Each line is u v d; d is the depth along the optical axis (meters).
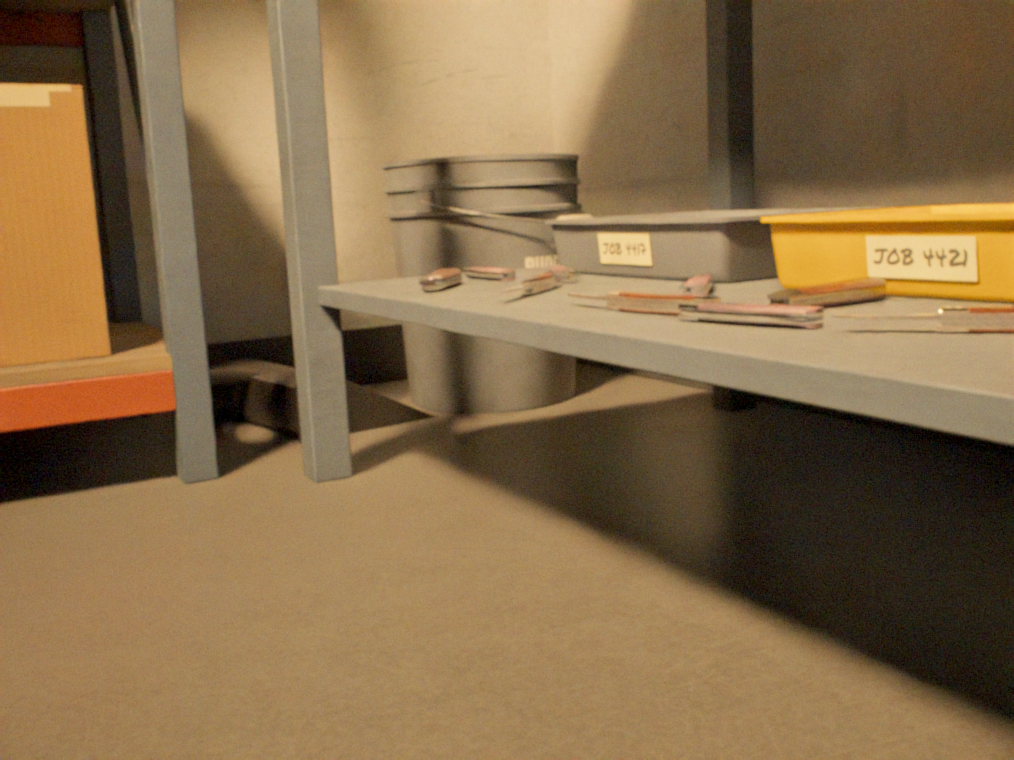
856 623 0.727
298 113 1.113
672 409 1.485
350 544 0.952
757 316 0.621
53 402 1.117
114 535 1.013
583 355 0.666
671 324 0.661
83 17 1.503
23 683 0.695
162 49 1.127
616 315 0.727
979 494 1.013
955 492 1.023
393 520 1.019
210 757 0.588
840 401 0.473
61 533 1.028
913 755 0.556
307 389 1.155
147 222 1.618
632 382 1.717
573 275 1.015
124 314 1.576
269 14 1.119
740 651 0.692
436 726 0.611
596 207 1.832
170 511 1.087
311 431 1.162
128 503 1.126
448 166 1.451
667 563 0.864
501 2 1.855
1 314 1.129
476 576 0.855
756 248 0.939
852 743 0.571
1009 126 1.107
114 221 1.554
